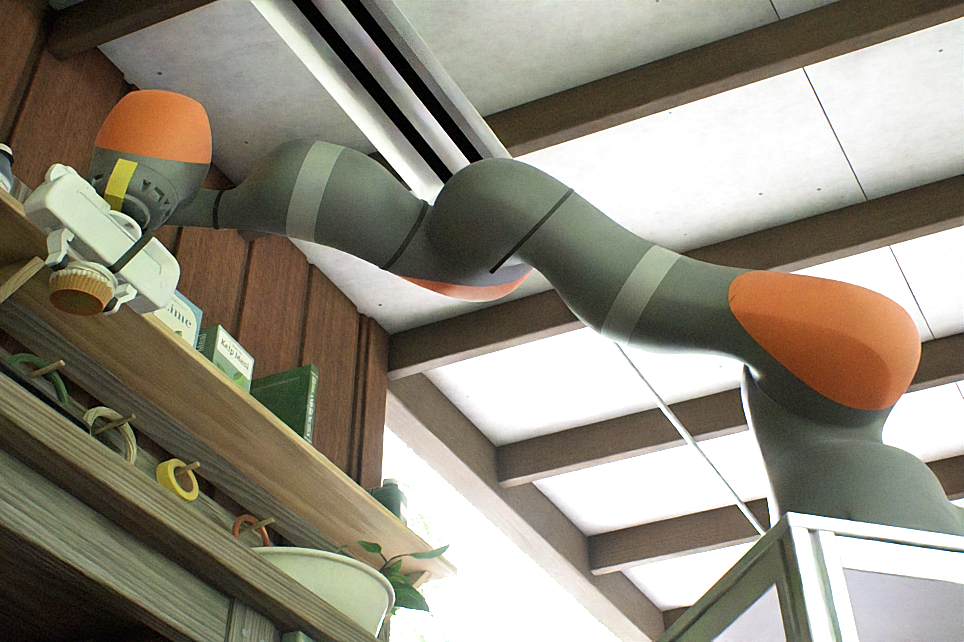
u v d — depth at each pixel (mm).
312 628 1435
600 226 1599
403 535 2683
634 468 4021
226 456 2453
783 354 1511
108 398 2309
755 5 2691
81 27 2584
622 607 4390
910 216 3041
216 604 1350
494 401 3745
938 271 3332
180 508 1291
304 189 1619
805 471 1425
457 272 1656
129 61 2787
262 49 2765
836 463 1410
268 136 2955
